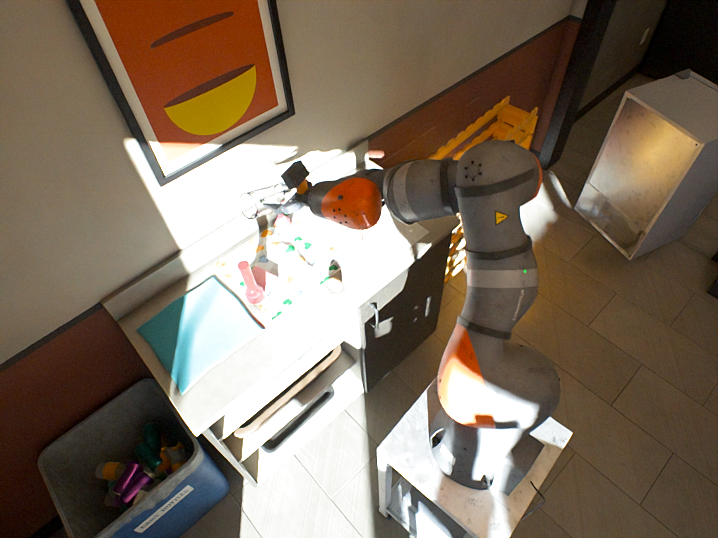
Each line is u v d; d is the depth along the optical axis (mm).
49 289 1290
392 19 1614
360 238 1671
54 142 1083
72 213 1213
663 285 2564
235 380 1350
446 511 1135
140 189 1314
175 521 1766
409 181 981
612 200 2623
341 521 1915
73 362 1496
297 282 1561
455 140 2053
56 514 1876
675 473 1958
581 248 2758
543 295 2564
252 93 1377
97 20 991
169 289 1570
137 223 1371
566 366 2295
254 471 1952
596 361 2302
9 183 1064
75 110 1076
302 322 1463
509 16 2104
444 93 2097
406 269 1669
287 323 1463
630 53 3541
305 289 1541
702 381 2206
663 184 2279
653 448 2028
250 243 1682
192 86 1233
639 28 3370
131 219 1349
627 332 2394
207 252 1608
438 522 1615
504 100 2214
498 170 813
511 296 856
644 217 2458
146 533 1647
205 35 1177
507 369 860
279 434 2044
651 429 2081
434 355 2370
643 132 2279
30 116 1017
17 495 1656
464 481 1132
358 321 1686
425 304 2021
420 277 1805
